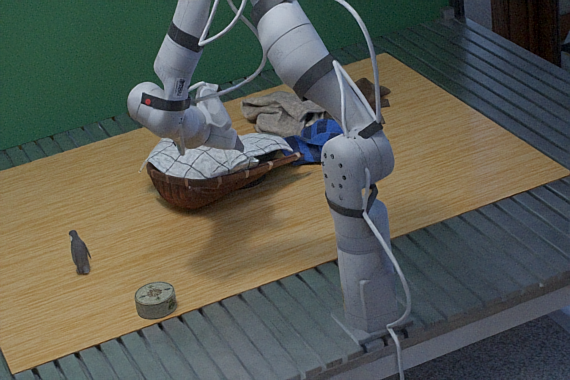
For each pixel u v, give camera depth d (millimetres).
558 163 2727
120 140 3088
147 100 2331
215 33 3257
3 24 3030
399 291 2367
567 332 3644
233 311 2382
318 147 2871
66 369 2290
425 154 2818
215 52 3274
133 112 2354
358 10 3400
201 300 2423
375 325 2245
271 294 2415
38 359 2324
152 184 2865
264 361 2254
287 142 2909
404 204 2639
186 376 2224
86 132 3186
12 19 3035
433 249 2478
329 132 2867
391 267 2234
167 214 2735
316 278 2443
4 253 2681
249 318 2355
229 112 3145
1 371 2312
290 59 2174
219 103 2495
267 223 2645
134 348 2320
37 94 3122
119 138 3098
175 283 2488
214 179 2652
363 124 2165
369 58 3322
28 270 2606
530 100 2999
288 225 2626
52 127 3166
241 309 2384
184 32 2277
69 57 3123
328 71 2168
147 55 3203
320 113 3034
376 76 2108
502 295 2328
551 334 3646
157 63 2317
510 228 2508
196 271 2517
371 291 2216
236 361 2265
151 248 2618
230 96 3237
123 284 2511
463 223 2548
